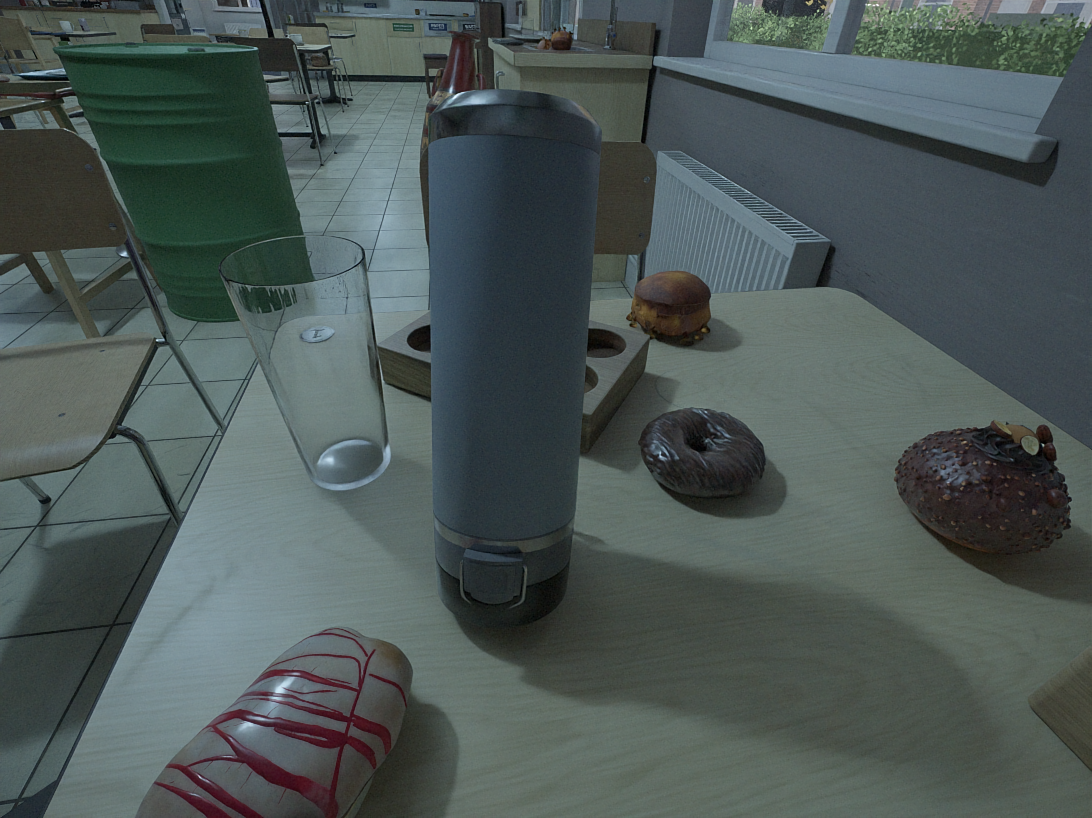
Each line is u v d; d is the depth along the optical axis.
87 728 0.246
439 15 8.717
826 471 0.401
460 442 0.249
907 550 0.343
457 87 2.106
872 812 0.228
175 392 1.701
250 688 0.225
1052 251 0.703
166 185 1.775
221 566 0.319
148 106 1.640
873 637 0.293
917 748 0.249
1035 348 0.733
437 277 0.239
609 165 0.977
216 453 0.399
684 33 1.860
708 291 0.546
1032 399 0.742
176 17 9.805
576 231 0.231
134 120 1.657
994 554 0.342
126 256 2.570
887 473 0.401
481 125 0.209
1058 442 0.437
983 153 0.785
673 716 0.257
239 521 0.347
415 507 0.361
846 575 0.326
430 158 0.232
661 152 1.773
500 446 0.244
